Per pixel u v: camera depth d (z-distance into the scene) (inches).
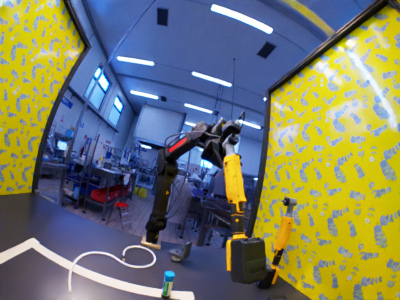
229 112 320.84
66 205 78.08
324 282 10.06
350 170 13.07
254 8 95.06
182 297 11.85
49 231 13.13
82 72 149.45
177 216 154.17
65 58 22.69
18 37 7.78
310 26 88.78
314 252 14.07
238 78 205.65
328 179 16.33
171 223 125.64
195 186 181.19
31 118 18.18
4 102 10.10
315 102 21.32
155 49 174.06
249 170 436.67
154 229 23.35
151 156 445.06
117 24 128.85
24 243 7.44
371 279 4.72
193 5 104.59
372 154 10.23
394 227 5.15
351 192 12.15
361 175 11.30
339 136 15.75
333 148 16.55
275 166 29.69
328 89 18.38
